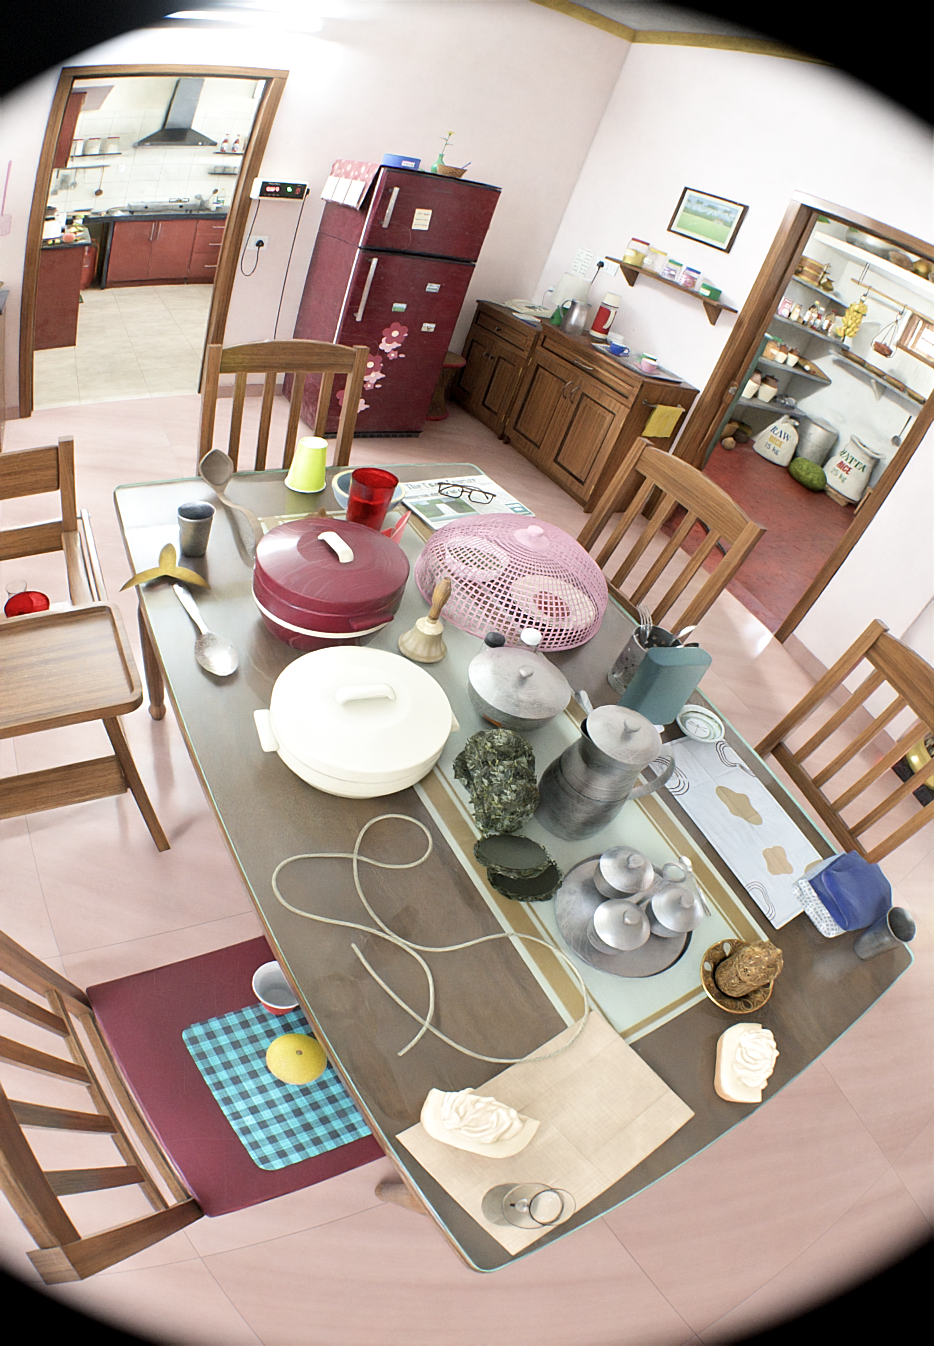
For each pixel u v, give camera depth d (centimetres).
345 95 221.7
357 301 271.7
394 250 256.4
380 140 252.3
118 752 131.2
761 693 263.4
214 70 182.6
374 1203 105.8
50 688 92.5
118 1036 84.8
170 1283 78.9
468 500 158.7
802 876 99.8
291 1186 74.3
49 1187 36.1
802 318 441.7
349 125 238.6
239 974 98.6
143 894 146.6
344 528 111.6
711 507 151.9
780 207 219.1
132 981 92.3
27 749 164.6
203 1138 76.7
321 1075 89.4
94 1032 85.6
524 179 300.7
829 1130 131.3
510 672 106.4
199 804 168.8
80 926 135.5
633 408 290.5
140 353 379.8
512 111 257.6
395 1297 88.2
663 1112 67.2
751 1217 110.6
